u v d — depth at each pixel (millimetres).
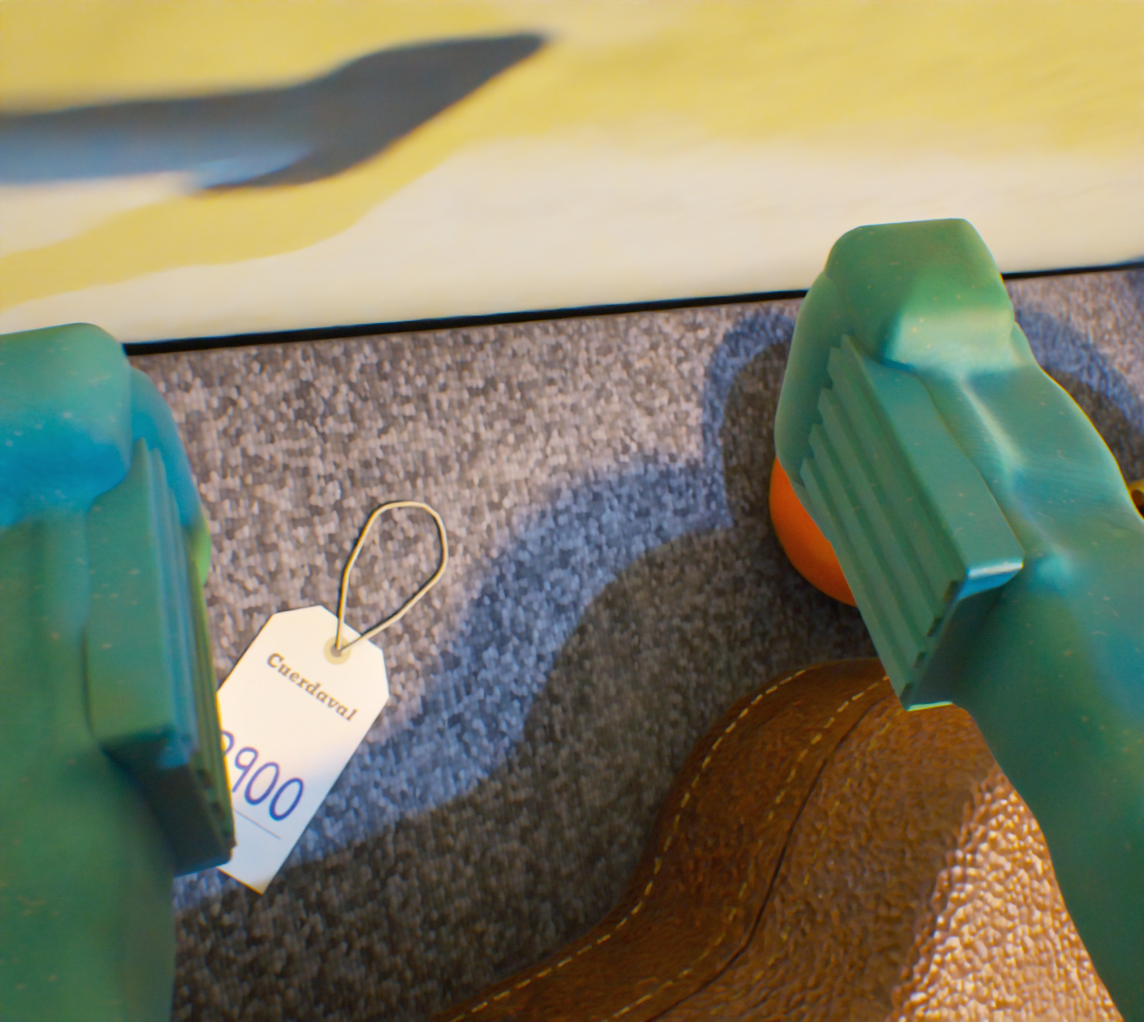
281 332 285
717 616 340
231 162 153
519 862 298
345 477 280
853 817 262
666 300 350
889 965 234
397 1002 277
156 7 106
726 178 211
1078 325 449
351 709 276
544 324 316
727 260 299
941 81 175
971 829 244
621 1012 253
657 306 359
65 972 70
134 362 256
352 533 280
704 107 166
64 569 87
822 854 262
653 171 196
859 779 269
